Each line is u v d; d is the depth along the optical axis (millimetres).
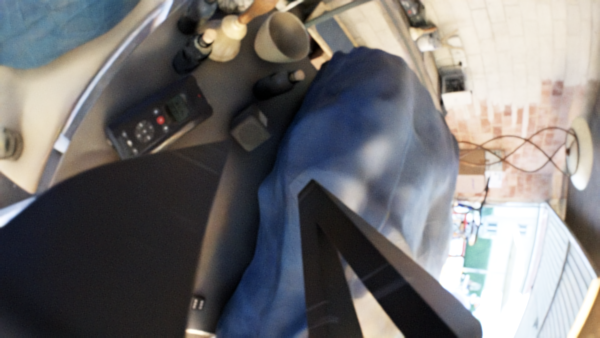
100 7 145
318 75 427
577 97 993
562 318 882
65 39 140
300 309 272
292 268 279
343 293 71
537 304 1674
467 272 10212
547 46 891
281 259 283
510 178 2319
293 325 260
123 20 241
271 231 310
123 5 184
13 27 60
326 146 286
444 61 1531
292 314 268
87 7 129
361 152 282
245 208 397
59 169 181
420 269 58
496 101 1591
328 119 295
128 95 249
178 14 285
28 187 157
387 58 352
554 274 1413
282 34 415
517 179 2250
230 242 374
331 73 383
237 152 385
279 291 279
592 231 959
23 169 150
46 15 90
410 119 324
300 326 255
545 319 1250
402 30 1084
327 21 1407
